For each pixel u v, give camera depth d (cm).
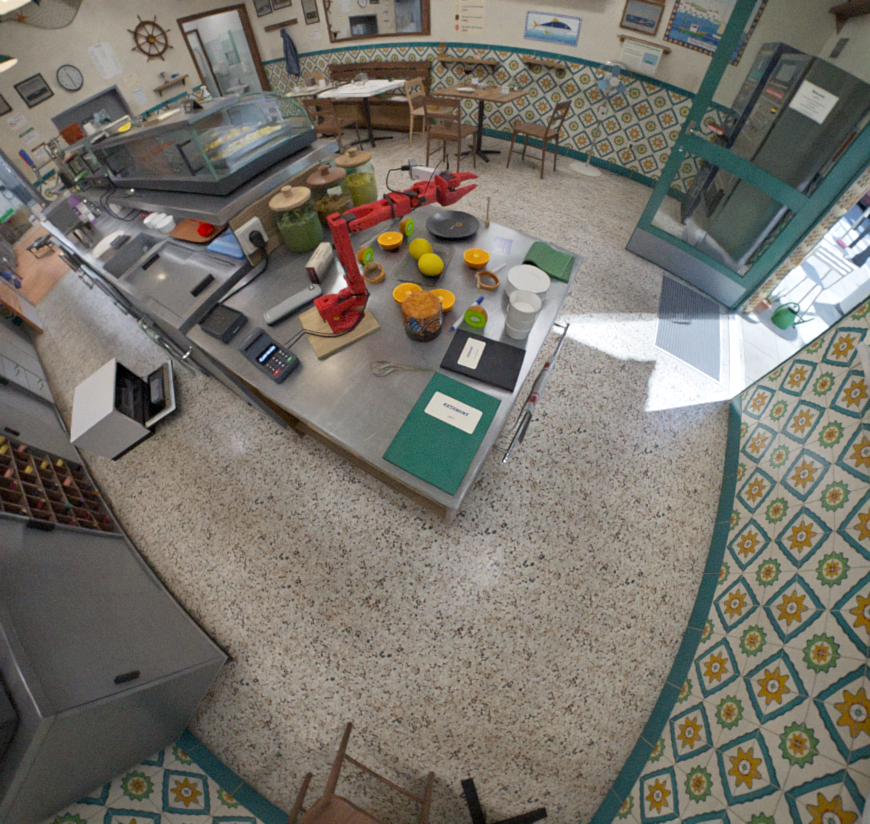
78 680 42.3
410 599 120.8
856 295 179.7
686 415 153.8
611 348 173.5
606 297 192.2
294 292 78.5
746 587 87.6
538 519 134.0
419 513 136.6
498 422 61.1
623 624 111.6
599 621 113.2
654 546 125.4
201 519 134.1
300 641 112.0
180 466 146.1
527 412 76.7
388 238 82.5
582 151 287.1
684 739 68.7
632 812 61.2
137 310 117.4
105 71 166.9
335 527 134.0
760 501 102.1
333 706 100.0
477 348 67.2
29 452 97.0
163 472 144.5
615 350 172.9
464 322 71.9
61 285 249.2
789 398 104.7
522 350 66.9
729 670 72.4
